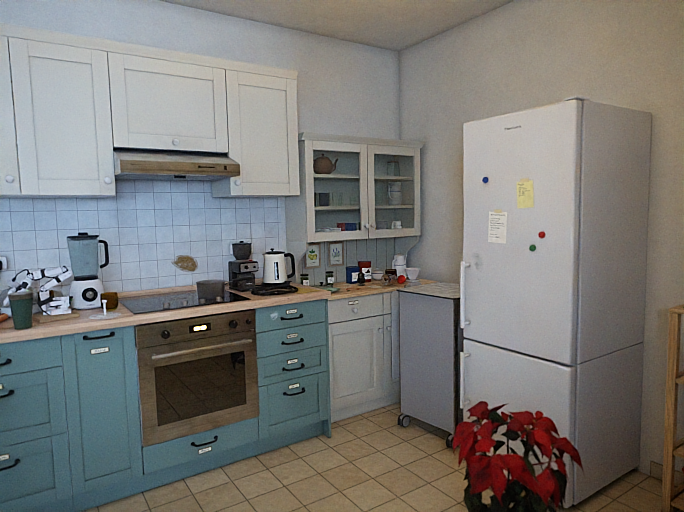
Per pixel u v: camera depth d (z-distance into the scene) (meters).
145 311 2.302
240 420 2.547
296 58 3.279
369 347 3.218
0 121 2.133
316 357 2.821
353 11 2.983
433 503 2.233
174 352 2.279
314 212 3.093
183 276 2.941
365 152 3.281
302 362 2.770
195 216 2.959
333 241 3.518
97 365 2.175
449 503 2.230
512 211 2.228
